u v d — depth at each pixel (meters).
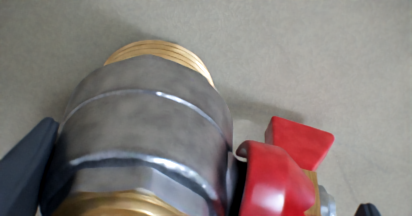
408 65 0.137
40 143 0.106
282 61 0.139
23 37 0.139
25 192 0.098
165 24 0.135
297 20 0.132
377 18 0.130
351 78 0.140
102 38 0.138
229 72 0.141
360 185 0.161
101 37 0.137
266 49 0.137
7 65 0.144
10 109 0.152
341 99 0.144
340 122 0.148
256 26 0.134
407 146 0.152
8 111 0.152
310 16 0.131
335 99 0.144
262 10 0.131
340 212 0.167
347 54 0.136
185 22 0.134
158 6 0.132
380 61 0.137
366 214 0.118
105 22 0.135
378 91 0.142
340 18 0.131
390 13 0.130
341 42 0.135
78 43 0.139
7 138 0.158
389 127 0.148
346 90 0.142
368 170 0.157
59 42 0.139
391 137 0.150
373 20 0.131
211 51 0.138
